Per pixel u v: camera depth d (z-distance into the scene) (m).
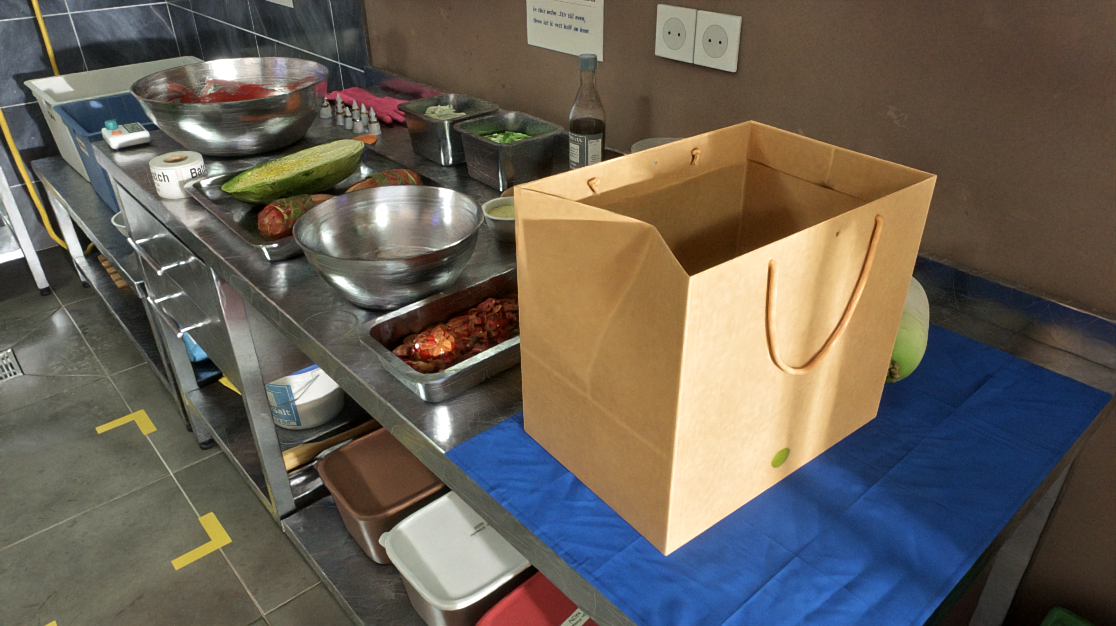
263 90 1.815
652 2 1.294
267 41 2.542
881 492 0.743
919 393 0.879
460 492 0.799
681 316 0.557
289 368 1.547
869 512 0.721
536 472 0.771
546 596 1.259
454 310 0.998
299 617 1.649
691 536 0.690
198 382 2.180
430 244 1.178
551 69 1.545
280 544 1.825
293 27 2.356
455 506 1.436
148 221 1.585
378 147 1.647
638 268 0.664
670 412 0.602
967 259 1.043
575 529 0.705
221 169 1.537
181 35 3.190
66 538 1.847
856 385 0.777
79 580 1.739
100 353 2.540
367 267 0.963
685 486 0.647
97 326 2.688
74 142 2.348
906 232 0.707
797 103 1.155
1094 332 0.919
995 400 0.867
